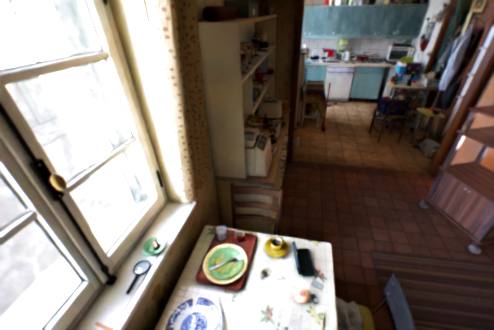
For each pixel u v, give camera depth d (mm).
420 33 4850
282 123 2552
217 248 1349
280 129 2456
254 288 1179
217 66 1331
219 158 1689
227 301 1128
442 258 2133
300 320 1053
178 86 950
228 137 1577
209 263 1263
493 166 2897
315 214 2616
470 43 3308
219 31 1229
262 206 1694
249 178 1758
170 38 854
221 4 1594
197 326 1033
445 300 1829
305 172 3283
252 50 1903
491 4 3043
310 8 4987
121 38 944
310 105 4815
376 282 1963
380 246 2256
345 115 4979
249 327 1034
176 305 1115
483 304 1801
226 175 1764
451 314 1746
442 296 1855
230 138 1578
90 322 882
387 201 2773
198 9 1278
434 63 4343
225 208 1965
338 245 2272
